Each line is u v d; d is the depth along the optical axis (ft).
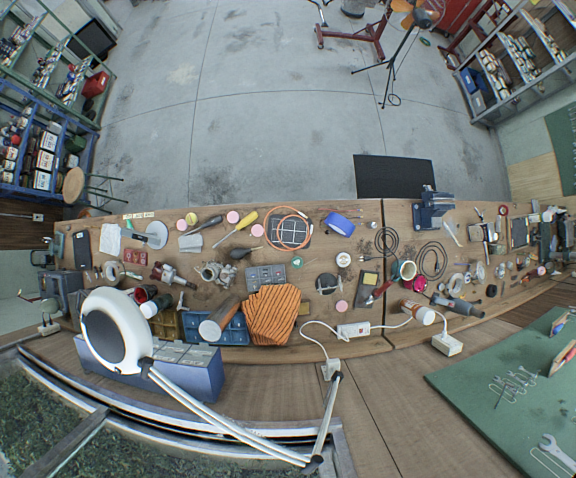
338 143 5.808
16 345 1.209
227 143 5.801
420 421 1.084
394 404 1.389
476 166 5.816
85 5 3.101
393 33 6.036
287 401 1.654
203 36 5.991
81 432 0.735
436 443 0.799
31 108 2.573
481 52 3.978
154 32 6.038
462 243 2.823
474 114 5.513
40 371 1.159
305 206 2.837
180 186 5.753
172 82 5.898
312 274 2.804
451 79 5.965
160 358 1.624
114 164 5.784
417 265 2.810
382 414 1.301
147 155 5.792
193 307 2.782
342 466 0.826
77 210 5.724
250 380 2.017
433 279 2.802
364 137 5.819
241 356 2.463
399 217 2.835
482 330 2.162
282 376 2.099
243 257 2.811
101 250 2.782
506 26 2.488
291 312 2.561
